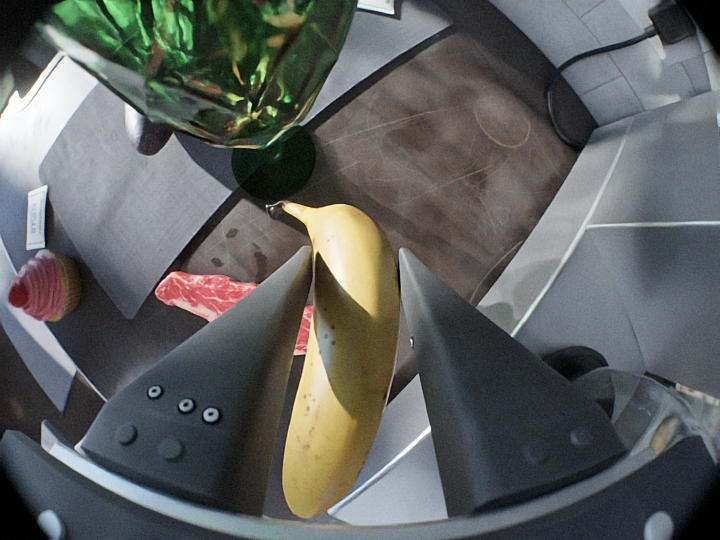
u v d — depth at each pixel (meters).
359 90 0.208
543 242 0.200
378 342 0.104
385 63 0.206
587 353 0.170
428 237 0.227
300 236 0.211
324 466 0.090
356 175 0.214
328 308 0.109
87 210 0.174
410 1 0.203
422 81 0.215
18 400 0.819
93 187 0.173
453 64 0.218
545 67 0.235
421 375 0.076
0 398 0.762
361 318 0.104
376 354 0.102
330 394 0.097
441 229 0.228
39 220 0.158
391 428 0.188
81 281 0.180
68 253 0.174
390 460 0.161
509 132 0.232
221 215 0.199
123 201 0.181
